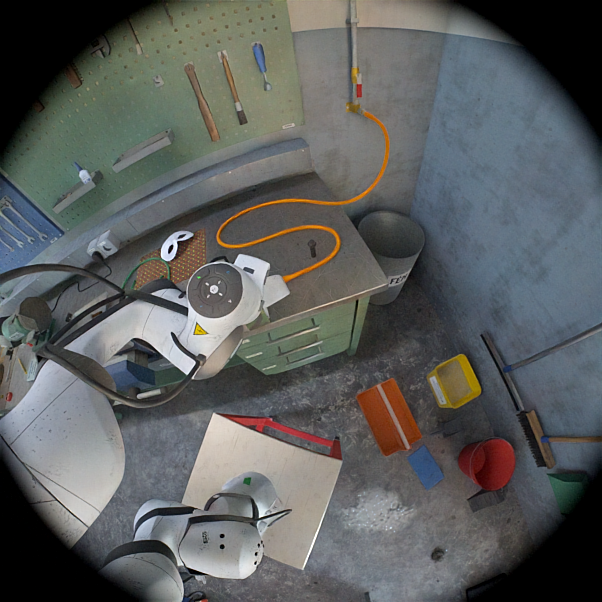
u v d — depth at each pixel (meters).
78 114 0.421
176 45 0.392
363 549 0.875
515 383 0.856
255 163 0.771
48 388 0.113
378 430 1.214
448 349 1.375
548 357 0.642
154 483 1.158
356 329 1.025
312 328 0.774
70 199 0.571
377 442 1.131
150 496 1.110
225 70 0.491
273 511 0.521
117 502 1.075
